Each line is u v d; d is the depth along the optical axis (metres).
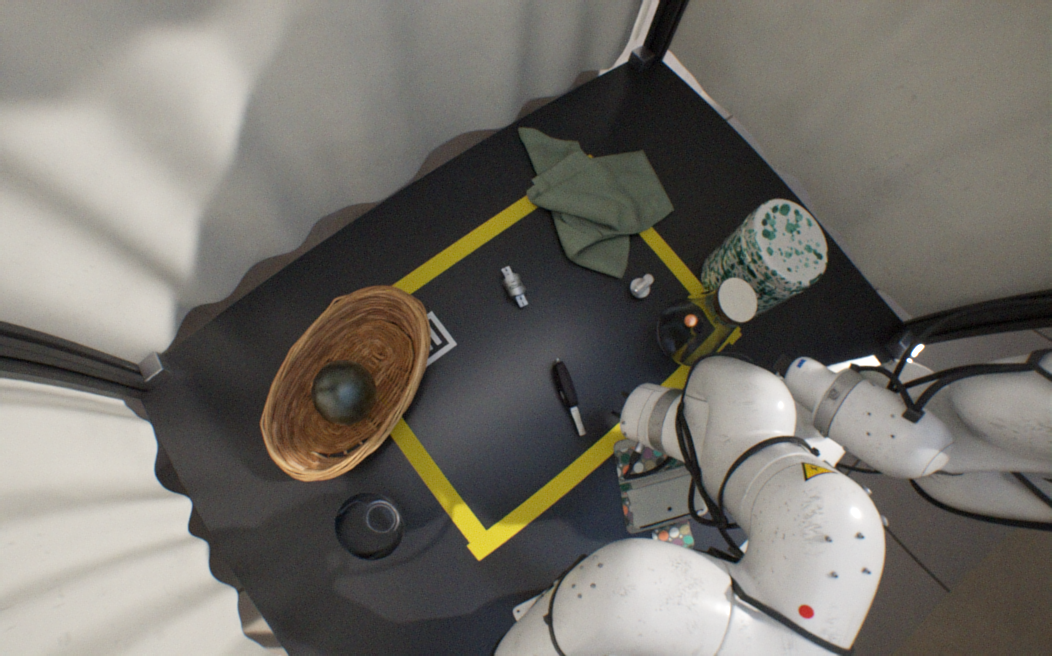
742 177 0.844
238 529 0.652
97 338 0.593
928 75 0.567
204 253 0.653
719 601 0.248
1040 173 0.535
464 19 0.606
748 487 0.305
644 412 0.548
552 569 0.641
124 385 0.658
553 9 0.679
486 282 0.774
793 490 0.261
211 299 0.746
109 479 0.560
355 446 0.695
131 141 0.435
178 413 0.703
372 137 0.665
